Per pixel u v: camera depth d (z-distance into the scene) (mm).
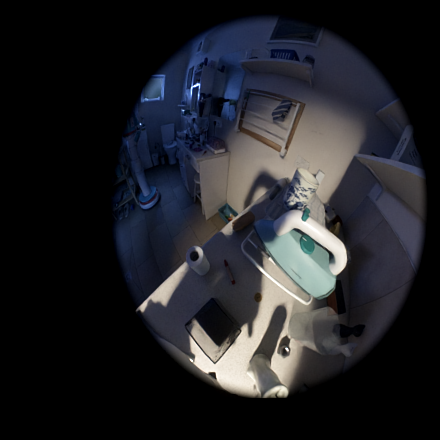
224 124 896
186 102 1005
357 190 518
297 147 650
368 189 465
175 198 1151
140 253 467
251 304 195
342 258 146
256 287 229
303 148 630
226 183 1237
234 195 1276
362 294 217
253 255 290
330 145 522
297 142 635
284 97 520
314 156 612
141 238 551
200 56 527
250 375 65
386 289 131
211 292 177
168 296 114
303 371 87
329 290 155
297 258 185
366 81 200
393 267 142
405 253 112
